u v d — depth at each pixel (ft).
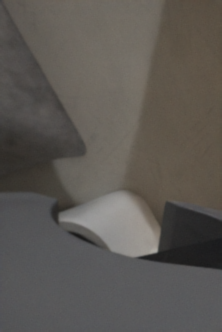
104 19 0.456
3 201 0.188
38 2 0.453
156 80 0.497
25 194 0.237
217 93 0.499
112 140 0.567
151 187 0.619
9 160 0.504
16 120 0.450
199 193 0.616
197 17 0.441
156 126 0.543
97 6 0.448
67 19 0.462
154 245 0.598
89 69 0.499
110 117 0.542
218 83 0.490
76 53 0.487
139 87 0.506
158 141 0.559
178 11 0.440
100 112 0.538
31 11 0.461
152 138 0.557
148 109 0.526
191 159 0.574
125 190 0.604
